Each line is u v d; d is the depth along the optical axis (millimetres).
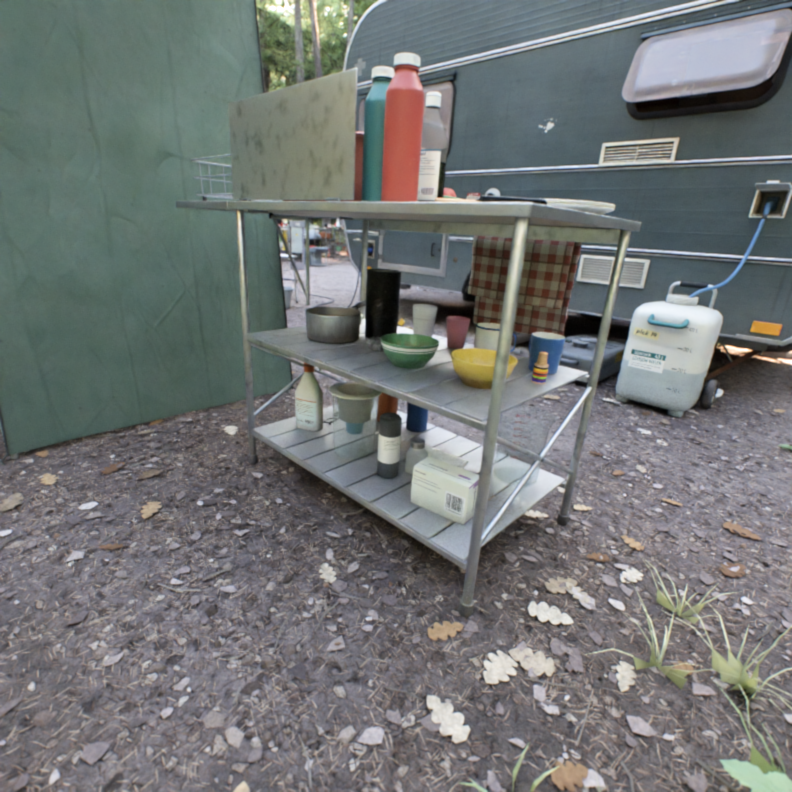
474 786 639
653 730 745
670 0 2261
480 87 3034
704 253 2380
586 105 2618
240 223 1243
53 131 1340
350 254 4245
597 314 2815
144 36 1445
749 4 2054
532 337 1111
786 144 2083
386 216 1197
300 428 1467
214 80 1604
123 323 1595
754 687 820
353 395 1228
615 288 1051
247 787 634
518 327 1338
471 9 2966
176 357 1744
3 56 1225
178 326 1727
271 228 1887
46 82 1303
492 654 861
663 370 2109
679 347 2048
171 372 1743
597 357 1110
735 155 2214
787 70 2032
